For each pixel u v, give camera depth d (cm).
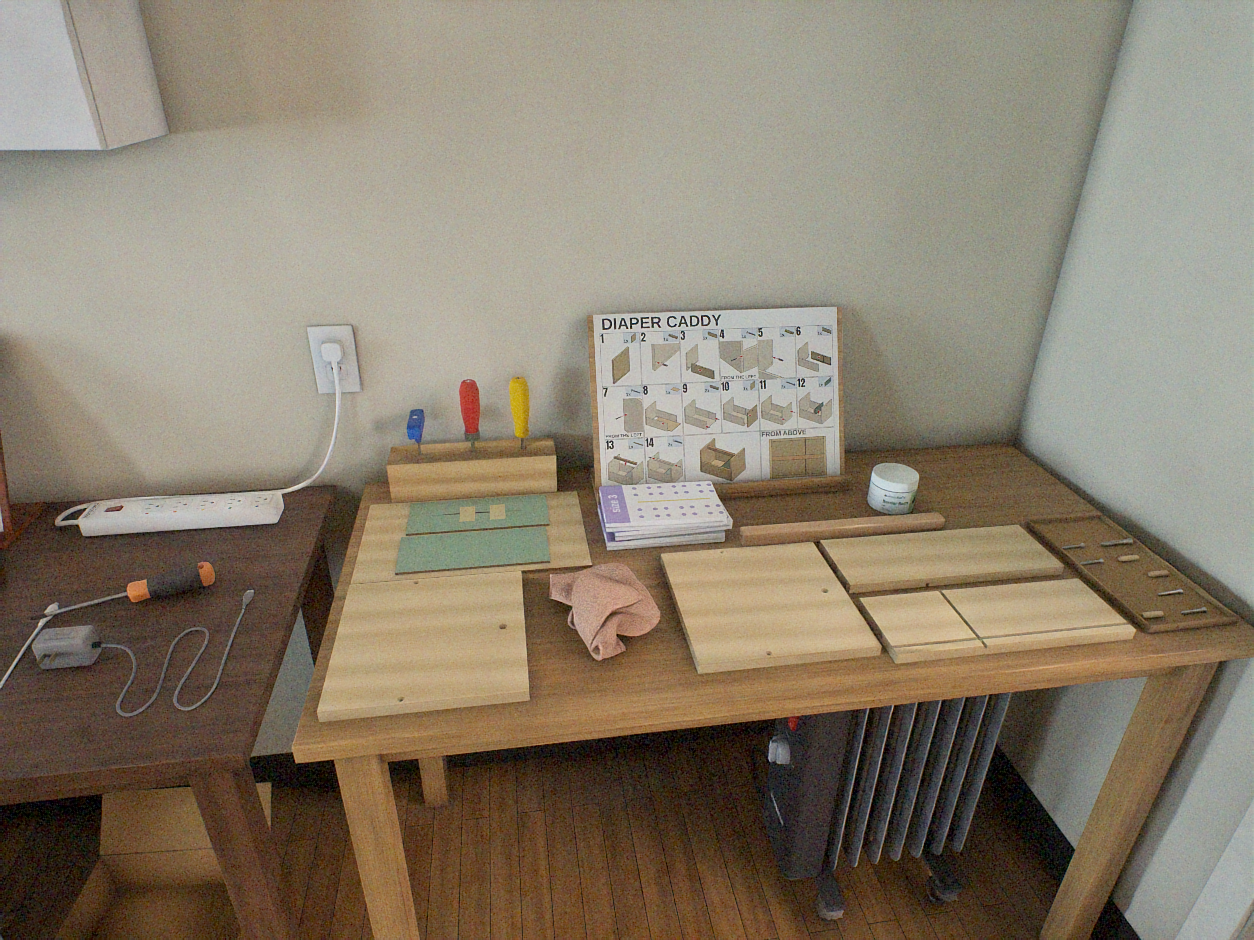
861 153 126.4
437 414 135.7
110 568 113.7
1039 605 106.4
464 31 110.0
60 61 86.4
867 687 94.5
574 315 131.4
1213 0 108.7
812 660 97.9
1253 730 109.6
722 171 124.3
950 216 133.7
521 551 117.5
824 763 128.5
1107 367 132.0
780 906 147.2
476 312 128.6
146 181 112.5
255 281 121.0
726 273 132.1
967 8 118.9
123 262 116.9
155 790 145.6
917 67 121.7
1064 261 140.5
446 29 109.6
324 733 86.9
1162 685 111.2
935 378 147.9
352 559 116.5
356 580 111.3
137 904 145.7
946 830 142.3
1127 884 134.8
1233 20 106.0
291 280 121.8
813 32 117.1
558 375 135.9
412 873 152.2
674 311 133.8
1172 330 118.7
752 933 142.6
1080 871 130.4
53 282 116.6
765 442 135.3
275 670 97.2
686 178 124.0
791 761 133.3
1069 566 117.3
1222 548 112.6
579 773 173.8
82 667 95.6
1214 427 112.7
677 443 133.0
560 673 95.7
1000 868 154.7
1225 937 114.5
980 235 136.1
